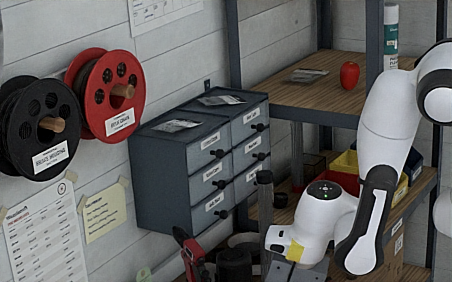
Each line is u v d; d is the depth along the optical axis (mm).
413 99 1421
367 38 1871
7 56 1480
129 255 1924
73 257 1744
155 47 1868
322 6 2529
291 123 2334
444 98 1318
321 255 1687
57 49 1591
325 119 2024
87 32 1658
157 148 1793
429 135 2637
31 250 1626
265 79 2347
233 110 1937
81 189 1732
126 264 1920
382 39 1876
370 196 1495
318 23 2536
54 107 1467
